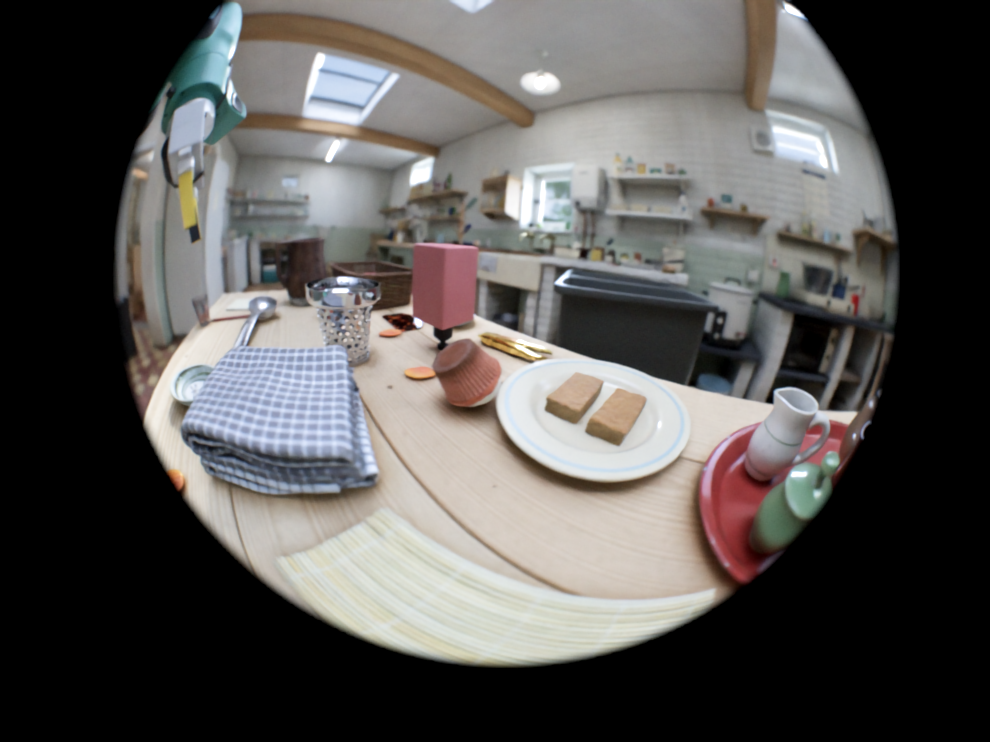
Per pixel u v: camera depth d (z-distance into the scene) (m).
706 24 0.535
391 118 2.614
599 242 2.107
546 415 0.245
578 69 1.555
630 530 0.092
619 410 0.221
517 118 2.381
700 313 0.535
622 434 0.185
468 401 0.231
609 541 0.086
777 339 0.744
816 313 0.521
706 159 1.378
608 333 0.628
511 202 2.584
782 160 0.869
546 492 0.144
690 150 1.459
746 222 1.213
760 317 1.066
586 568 0.066
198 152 0.055
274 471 0.069
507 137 2.782
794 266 0.910
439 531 0.097
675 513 0.093
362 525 0.078
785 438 0.070
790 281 0.941
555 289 0.666
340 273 0.570
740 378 0.957
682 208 1.479
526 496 0.140
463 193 3.302
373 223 5.177
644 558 0.061
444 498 0.130
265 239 2.958
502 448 0.197
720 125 1.218
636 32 0.924
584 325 0.652
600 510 0.119
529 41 1.281
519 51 1.419
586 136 2.097
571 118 2.181
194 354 0.134
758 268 1.163
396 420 0.213
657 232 1.748
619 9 0.758
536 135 2.494
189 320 0.791
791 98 0.546
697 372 1.497
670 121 1.525
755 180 1.104
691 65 1.014
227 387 0.088
